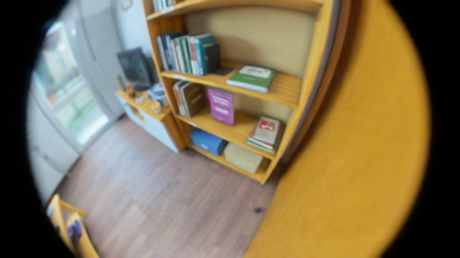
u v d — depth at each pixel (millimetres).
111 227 604
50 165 525
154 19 477
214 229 738
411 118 50
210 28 619
